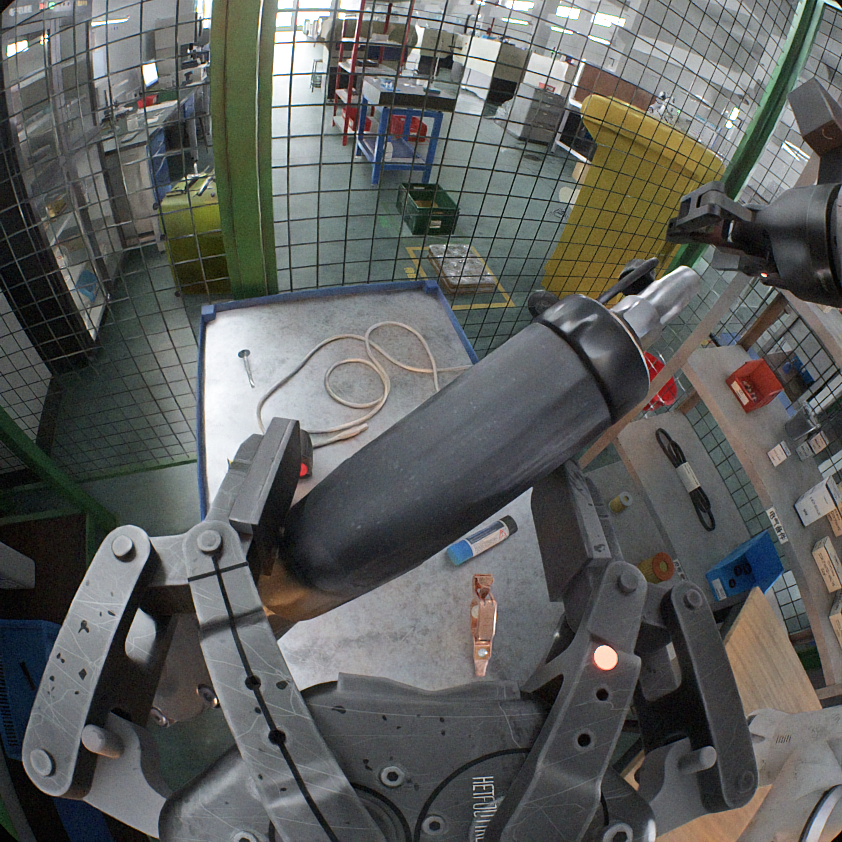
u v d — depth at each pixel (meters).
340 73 0.478
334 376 0.606
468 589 0.460
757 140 0.698
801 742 0.212
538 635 0.438
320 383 0.594
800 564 0.565
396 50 4.184
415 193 2.652
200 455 0.479
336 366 0.618
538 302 2.126
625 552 1.334
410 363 0.648
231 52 0.367
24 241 0.850
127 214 1.740
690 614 0.070
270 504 0.083
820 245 0.118
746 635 0.430
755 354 2.354
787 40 0.371
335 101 3.590
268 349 0.614
